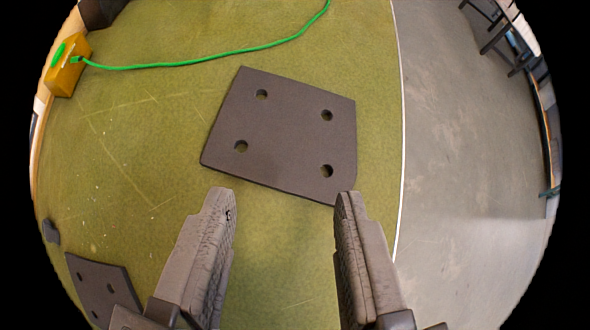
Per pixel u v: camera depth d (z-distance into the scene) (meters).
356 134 0.212
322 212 0.200
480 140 1.328
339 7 0.271
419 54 1.427
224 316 0.164
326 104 0.215
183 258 0.073
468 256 1.093
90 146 0.181
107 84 0.201
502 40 2.016
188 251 0.076
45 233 0.107
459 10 1.851
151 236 0.173
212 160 0.188
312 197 0.192
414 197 1.139
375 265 0.074
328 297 0.181
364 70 0.245
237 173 0.189
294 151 0.200
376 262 0.075
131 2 0.238
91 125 0.186
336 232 0.115
